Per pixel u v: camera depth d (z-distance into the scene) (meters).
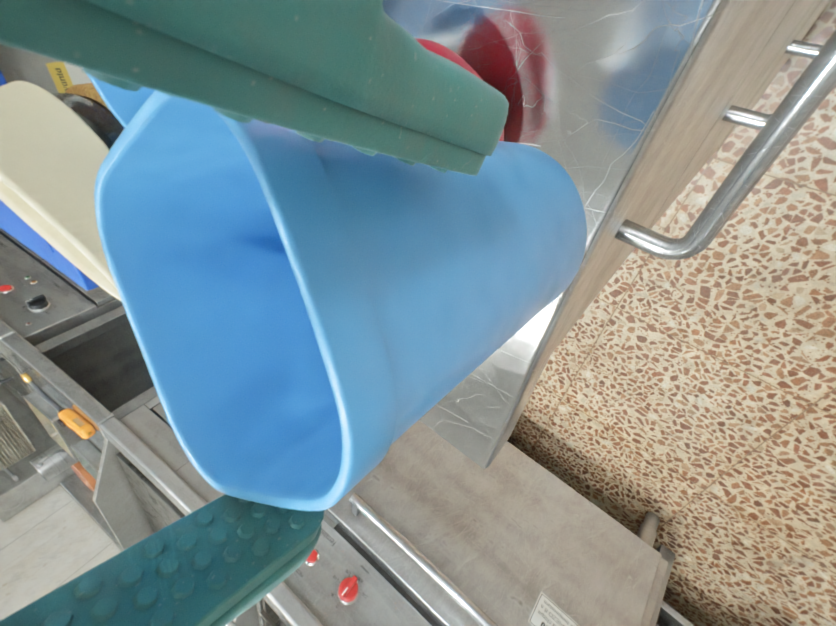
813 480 1.207
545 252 0.112
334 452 0.090
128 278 0.105
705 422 1.285
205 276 0.114
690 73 0.168
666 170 0.319
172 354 0.108
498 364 0.285
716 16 0.156
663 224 1.094
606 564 1.334
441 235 0.084
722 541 1.453
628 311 1.248
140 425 1.466
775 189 0.957
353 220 0.070
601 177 0.195
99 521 1.977
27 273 1.819
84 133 0.195
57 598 0.075
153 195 0.101
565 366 1.462
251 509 0.096
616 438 1.488
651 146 0.187
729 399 1.216
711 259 1.075
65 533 1.966
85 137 0.194
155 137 0.081
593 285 0.345
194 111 0.075
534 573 1.289
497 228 0.098
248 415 0.112
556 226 0.118
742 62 0.316
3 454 1.876
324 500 0.071
